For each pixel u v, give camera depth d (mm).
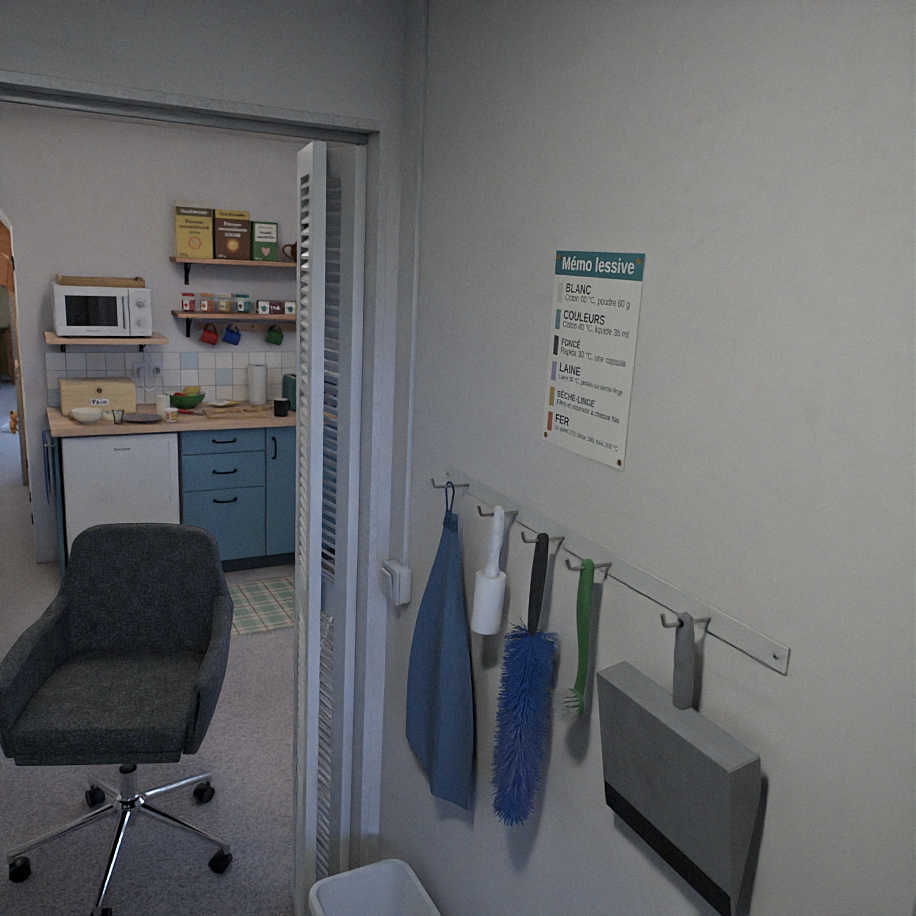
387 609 2024
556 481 1343
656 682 1157
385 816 2121
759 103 941
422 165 1698
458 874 1761
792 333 919
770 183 933
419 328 1763
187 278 4848
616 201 1168
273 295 5124
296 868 2375
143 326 4459
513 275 1419
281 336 5116
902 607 825
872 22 817
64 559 4437
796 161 902
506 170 1419
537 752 1353
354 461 1966
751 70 948
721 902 1019
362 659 2054
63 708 2327
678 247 1066
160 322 4868
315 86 1677
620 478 1198
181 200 4631
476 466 1578
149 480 4471
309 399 1902
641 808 1134
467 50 1511
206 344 5012
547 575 1384
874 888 876
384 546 1986
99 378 4686
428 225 1695
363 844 2158
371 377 1886
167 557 2691
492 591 1433
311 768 2098
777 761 977
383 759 2109
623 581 1201
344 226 1867
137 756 2278
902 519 819
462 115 1542
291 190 5031
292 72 1651
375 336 1854
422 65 1651
